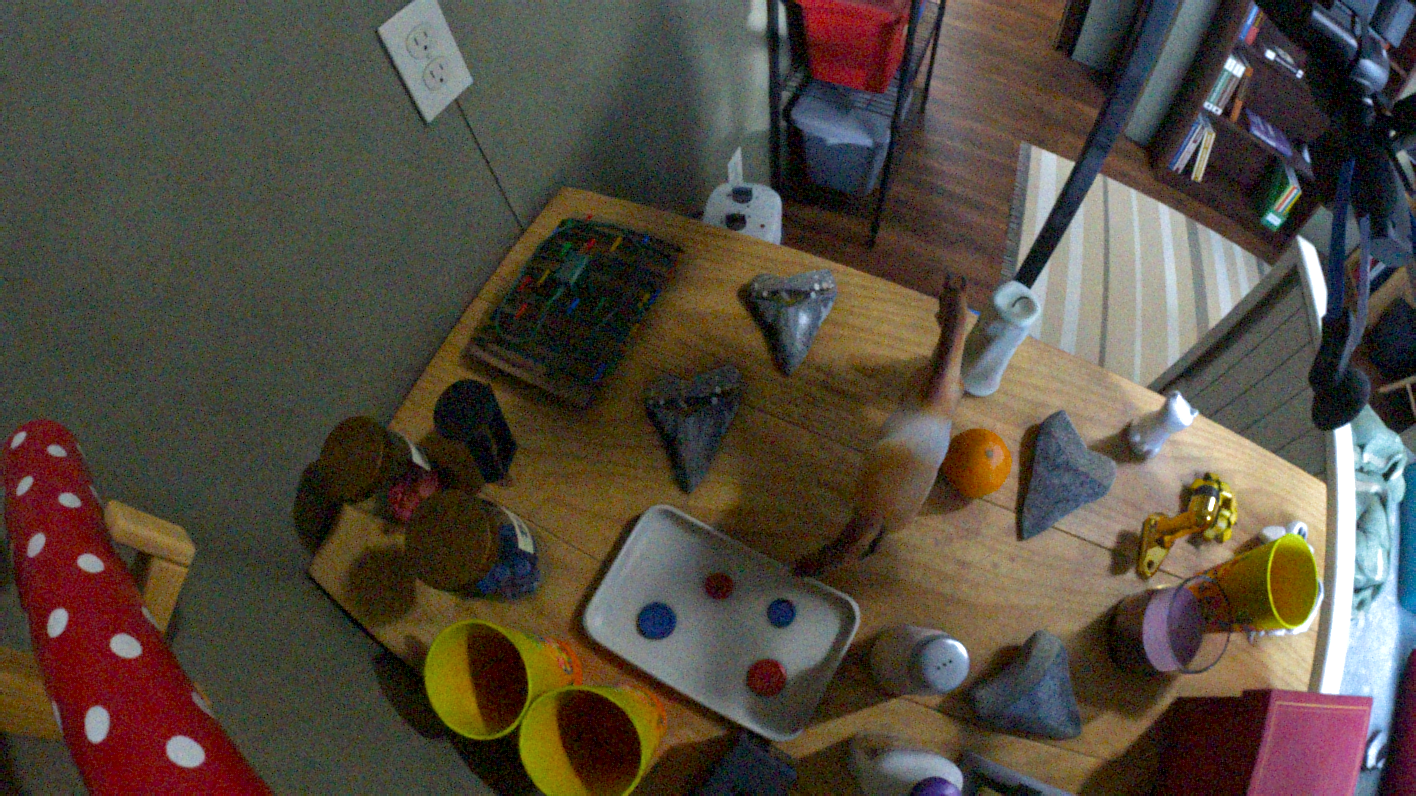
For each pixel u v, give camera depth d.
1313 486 0.367
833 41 1.064
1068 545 0.405
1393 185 0.120
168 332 0.276
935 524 0.432
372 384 0.505
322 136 0.347
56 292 0.177
